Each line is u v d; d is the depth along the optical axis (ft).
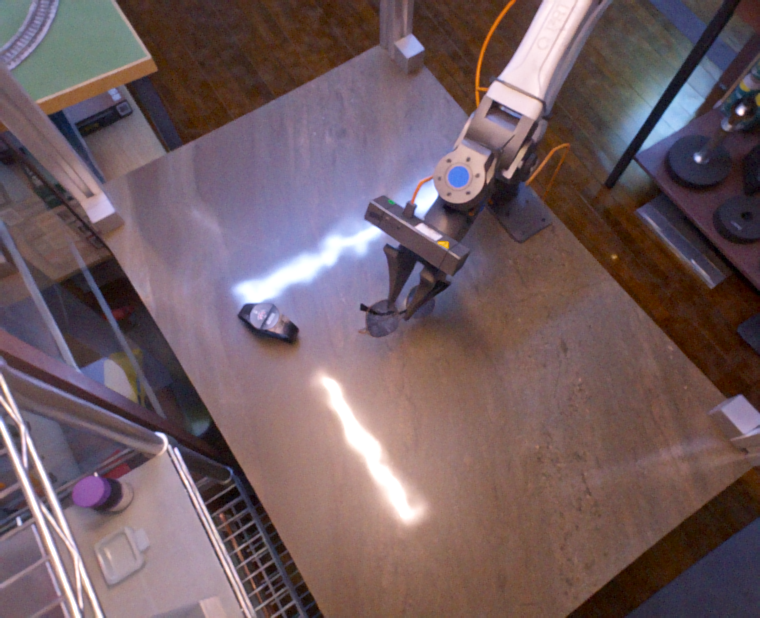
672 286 5.602
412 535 2.532
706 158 5.252
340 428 2.686
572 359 2.816
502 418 2.712
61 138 2.615
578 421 2.712
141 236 3.020
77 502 2.111
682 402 2.752
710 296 5.570
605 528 2.555
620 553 2.523
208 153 3.202
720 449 2.681
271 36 6.606
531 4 6.805
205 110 6.250
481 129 2.326
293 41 6.588
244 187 3.131
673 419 2.724
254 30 6.630
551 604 2.452
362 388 2.753
